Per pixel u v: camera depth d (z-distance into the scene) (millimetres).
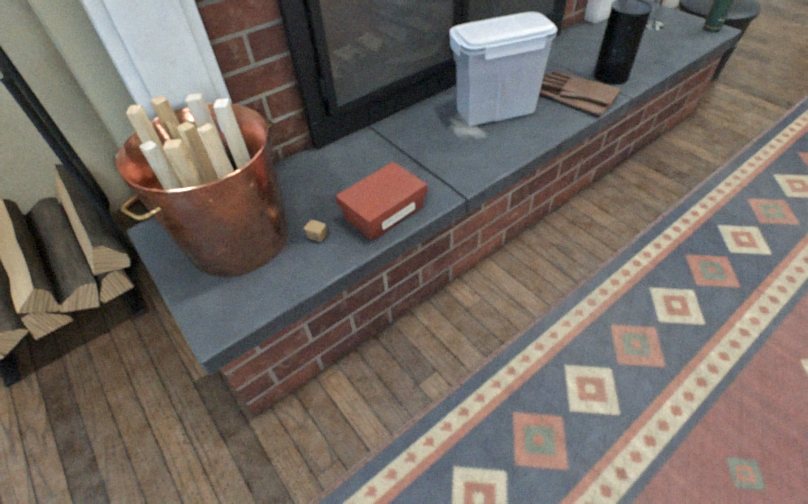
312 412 1037
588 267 1286
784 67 1966
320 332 1005
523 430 991
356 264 926
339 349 1096
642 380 1057
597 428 989
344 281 922
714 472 925
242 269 907
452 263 1213
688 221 1382
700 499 894
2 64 877
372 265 953
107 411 1053
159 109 789
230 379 901
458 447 972
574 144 1229
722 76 1933
